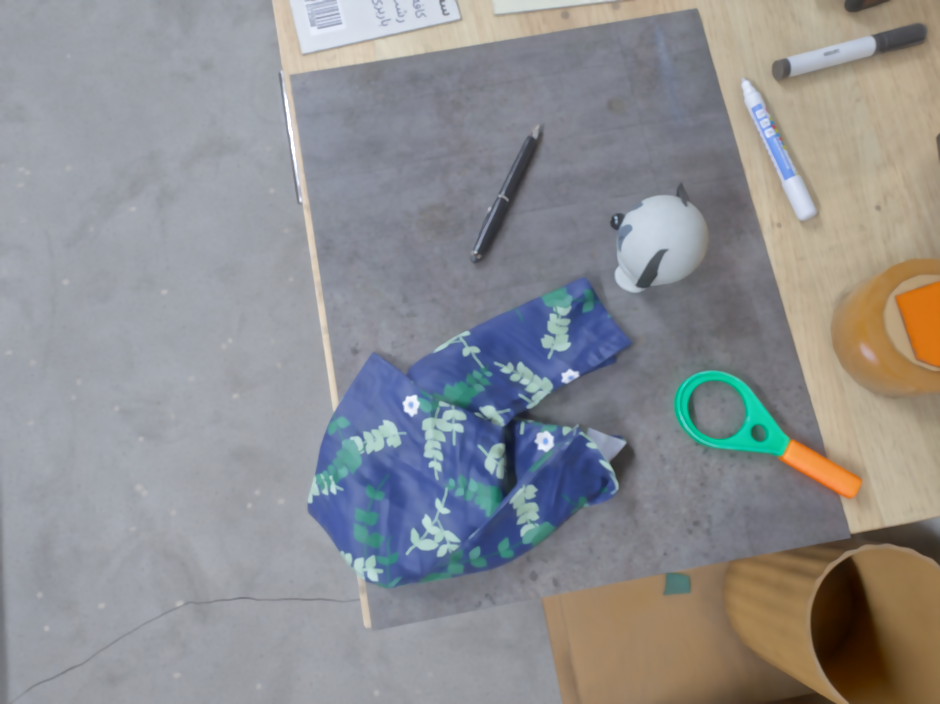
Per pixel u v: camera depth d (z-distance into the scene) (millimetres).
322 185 574
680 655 885
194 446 1381
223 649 1303
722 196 574
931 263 514
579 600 898
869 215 573
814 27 610
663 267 482
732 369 543
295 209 1487
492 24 609
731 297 556
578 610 895
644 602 898
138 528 1347
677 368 543
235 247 1468
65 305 1439
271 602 1320
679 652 886
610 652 885
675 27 606
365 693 1288
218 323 1433
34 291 1445
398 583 495
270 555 1338
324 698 1286
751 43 606
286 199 1491
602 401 538
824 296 559
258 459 1376
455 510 504
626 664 882
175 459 1375
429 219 568
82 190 1492
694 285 558
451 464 503
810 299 558
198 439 1384
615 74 597
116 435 1384
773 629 758
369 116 587
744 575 851
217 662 1298
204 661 1298
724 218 570
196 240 1471
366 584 508
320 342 1426
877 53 594
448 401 511
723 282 558
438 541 512
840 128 590
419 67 597
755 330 550
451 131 585
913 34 589
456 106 589
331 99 590
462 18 610
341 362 543
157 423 1390
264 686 1290
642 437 532
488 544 488
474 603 506
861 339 510
